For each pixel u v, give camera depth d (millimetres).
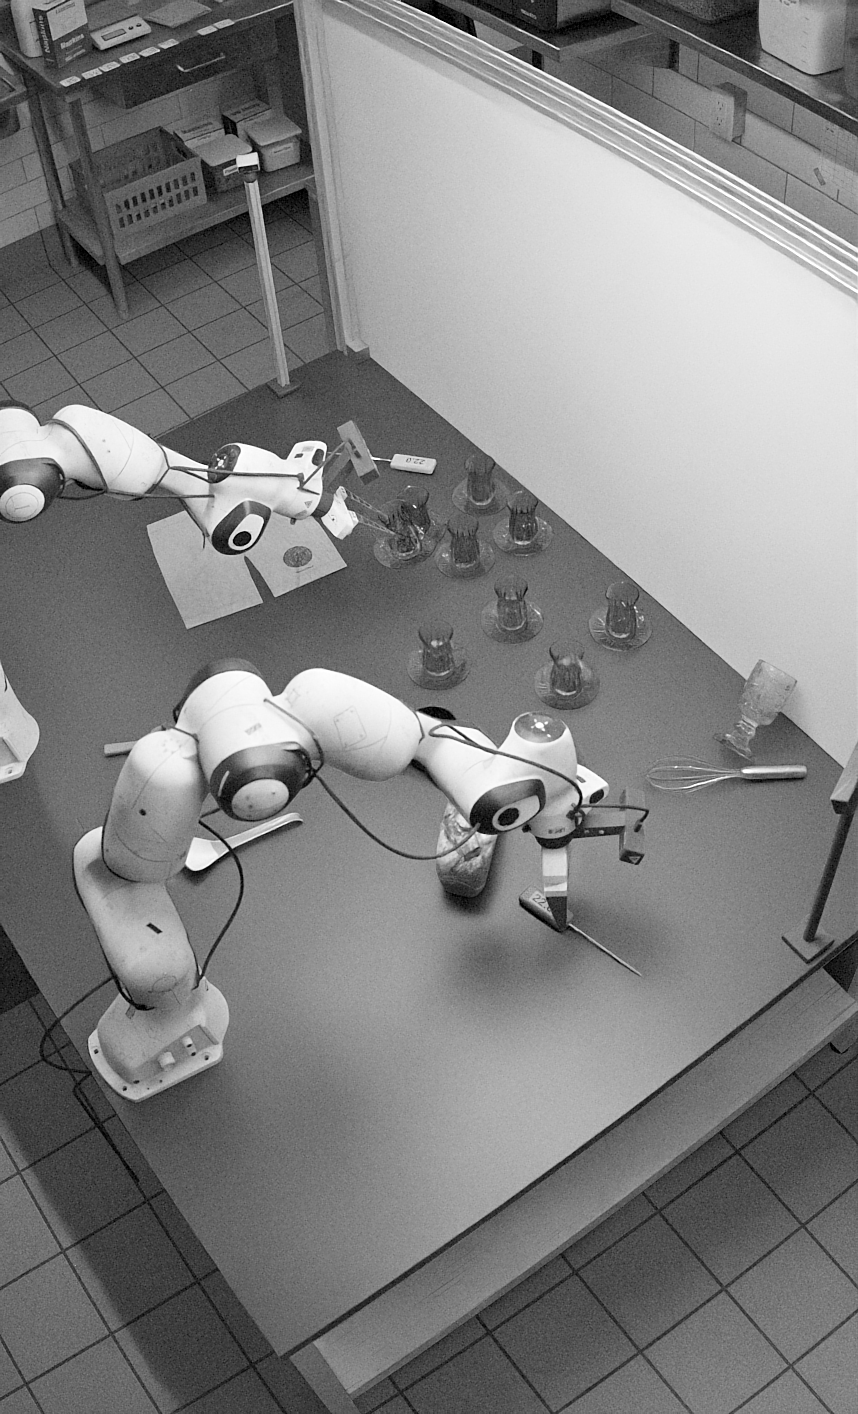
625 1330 2427
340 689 1656
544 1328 2439
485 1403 2355
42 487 1944
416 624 2560
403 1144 1953
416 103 2343
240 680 1670
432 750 1922
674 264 2004
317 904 2208
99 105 4354
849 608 2084
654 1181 2424
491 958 2134
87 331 4389
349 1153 1948
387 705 1705
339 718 1648
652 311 2113
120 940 1747
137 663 2537
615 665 2477
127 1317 2477
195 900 2222
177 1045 2000
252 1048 2057
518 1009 2078
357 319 3009
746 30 2482
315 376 3025
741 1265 2490
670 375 2164
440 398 2878
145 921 1754
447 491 2773
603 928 2156
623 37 2724
